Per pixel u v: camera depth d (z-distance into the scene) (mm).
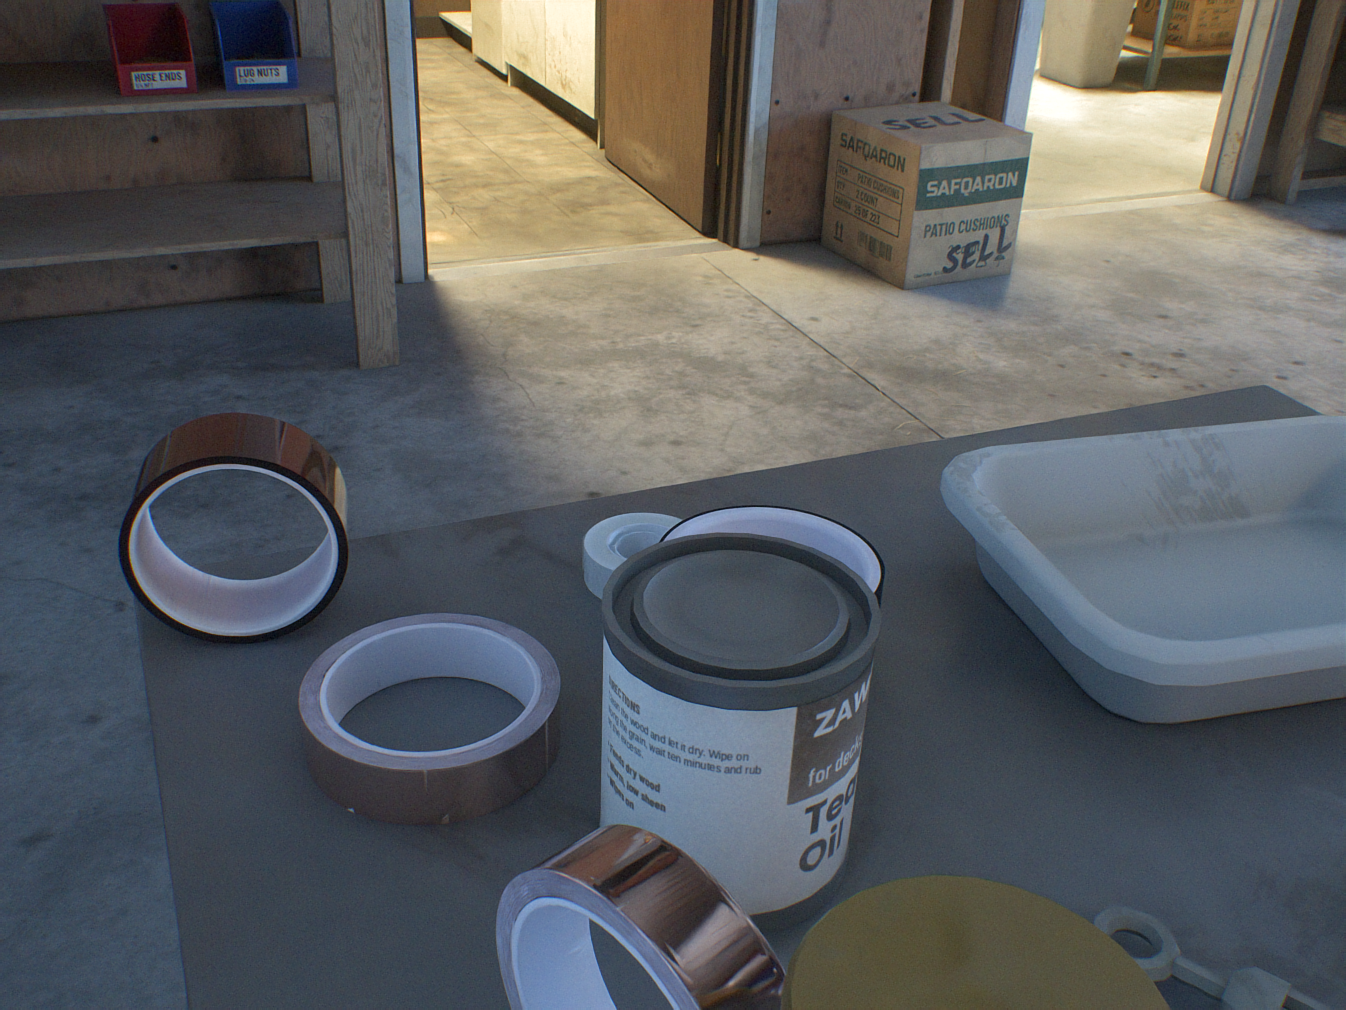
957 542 652
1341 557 648
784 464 2559
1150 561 638
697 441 2634
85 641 1973
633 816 420
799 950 256
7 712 1822
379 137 2664
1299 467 674
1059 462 636
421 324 3128
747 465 2550
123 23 2723
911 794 489
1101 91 5805
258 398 2737
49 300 3045
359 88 2605
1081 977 252
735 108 3554
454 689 534
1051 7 5877
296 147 3103
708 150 3678
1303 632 502
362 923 425
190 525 2279
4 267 2540
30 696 1854
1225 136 4304
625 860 322
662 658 396
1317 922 440
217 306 3183
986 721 528
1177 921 439
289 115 3064
